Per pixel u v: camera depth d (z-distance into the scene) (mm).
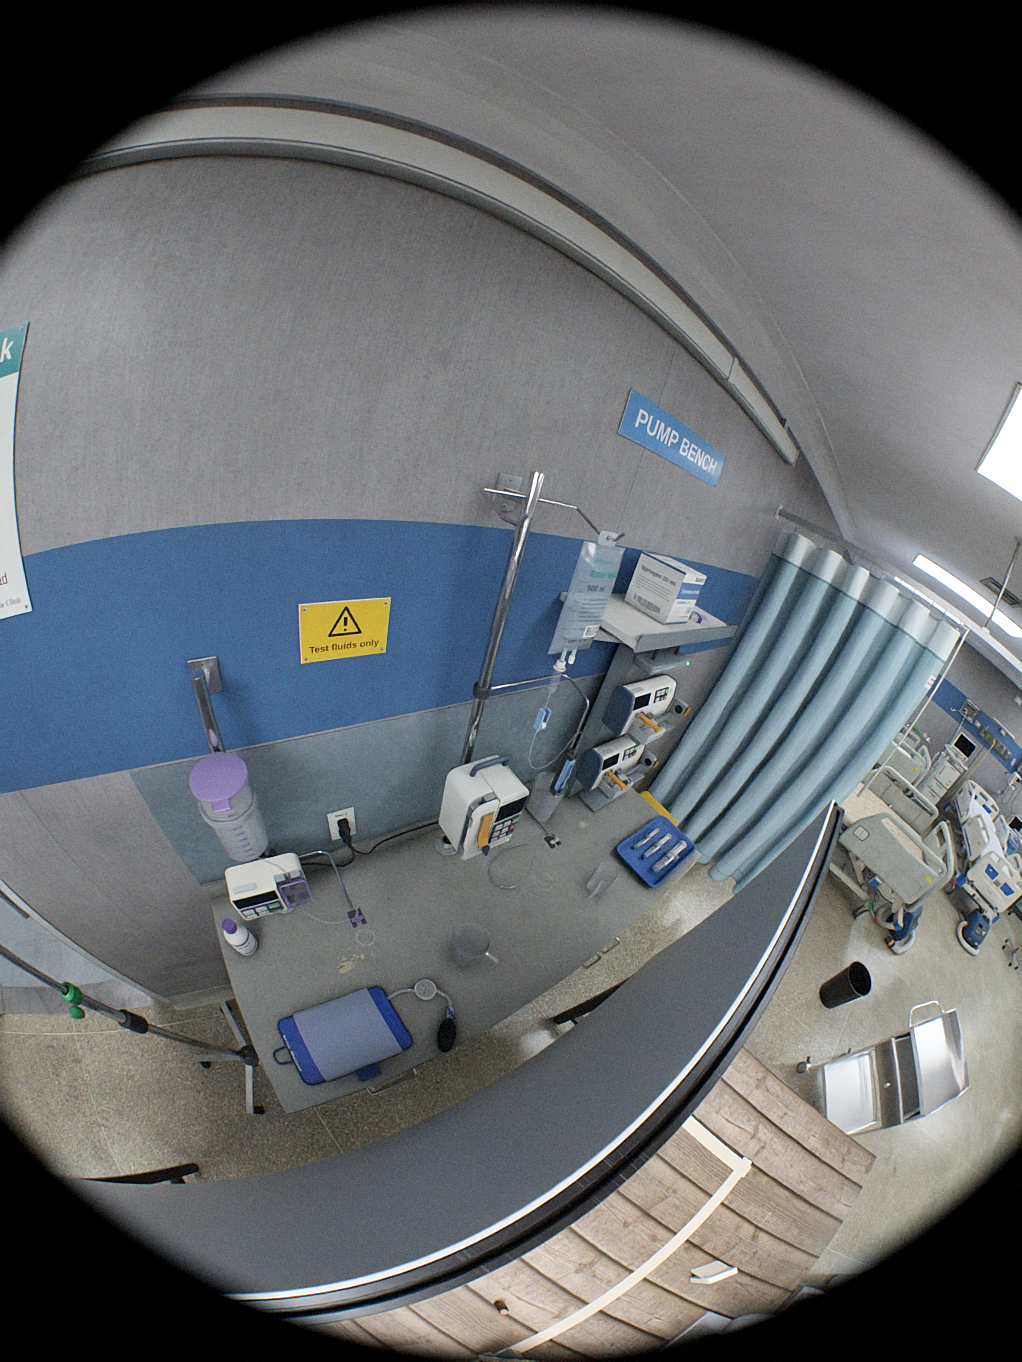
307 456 414
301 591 523
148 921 583
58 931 350
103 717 372
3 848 223
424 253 299
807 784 1437
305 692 622
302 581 515
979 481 526
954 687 3310
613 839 1272
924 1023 577
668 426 755
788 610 1546
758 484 1175
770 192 164
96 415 185
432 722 864
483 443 558
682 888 2123
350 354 357
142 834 500
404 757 872
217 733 464
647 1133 133
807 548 1372
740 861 1748
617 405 650
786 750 1526
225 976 915
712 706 1809
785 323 550
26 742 262
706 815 1907
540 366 517
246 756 599
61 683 297
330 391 376
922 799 2037
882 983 1418
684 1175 324
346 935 768
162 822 523
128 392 201
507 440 578
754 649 1603
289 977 620
